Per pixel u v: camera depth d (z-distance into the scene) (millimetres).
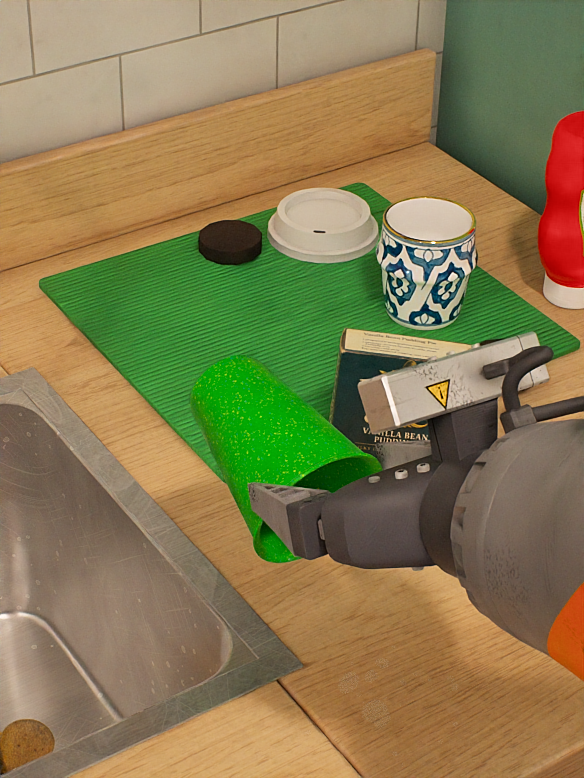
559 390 1201
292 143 1425
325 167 1462
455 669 968
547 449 667
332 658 974
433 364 733
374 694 951
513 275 1330
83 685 1222
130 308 1272
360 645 983
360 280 1311
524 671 968
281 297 1289
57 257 1341
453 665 971
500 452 693
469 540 686
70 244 1345
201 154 1374
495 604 679
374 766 907
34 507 1219
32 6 1234
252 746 917
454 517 707
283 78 1408
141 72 1321
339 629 994
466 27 1456
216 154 1383
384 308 1278
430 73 1475
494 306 1283
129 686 1165
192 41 1334
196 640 1038
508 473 675
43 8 1240
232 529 1068
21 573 1260
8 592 1269
